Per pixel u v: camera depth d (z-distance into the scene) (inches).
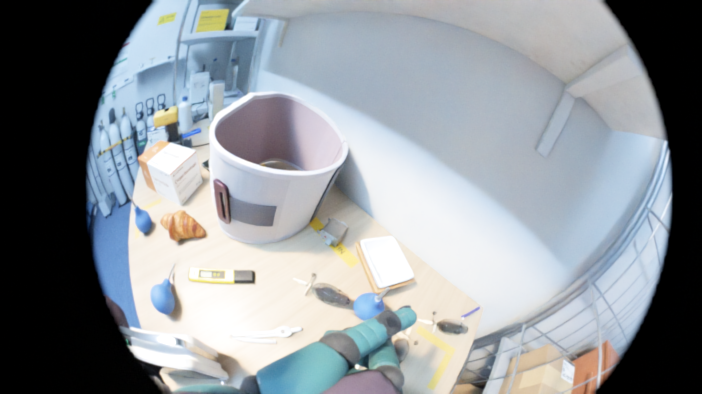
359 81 16.66
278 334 8.31
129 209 19.91
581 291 6.60
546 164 9.40
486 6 4.96
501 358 9.65
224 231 11.70
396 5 9.68
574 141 7.41
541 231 10.67
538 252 11.08
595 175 6.65
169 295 4.94
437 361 9.96
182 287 6.77
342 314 11.54
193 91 21.47
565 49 3.56
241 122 11.55
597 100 4.25
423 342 11.23
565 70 5.14
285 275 12.22
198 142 18.58
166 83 24.21
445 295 15.49
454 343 11.49
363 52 15.19
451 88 12.07
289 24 20.09
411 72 13.42
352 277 14.34
